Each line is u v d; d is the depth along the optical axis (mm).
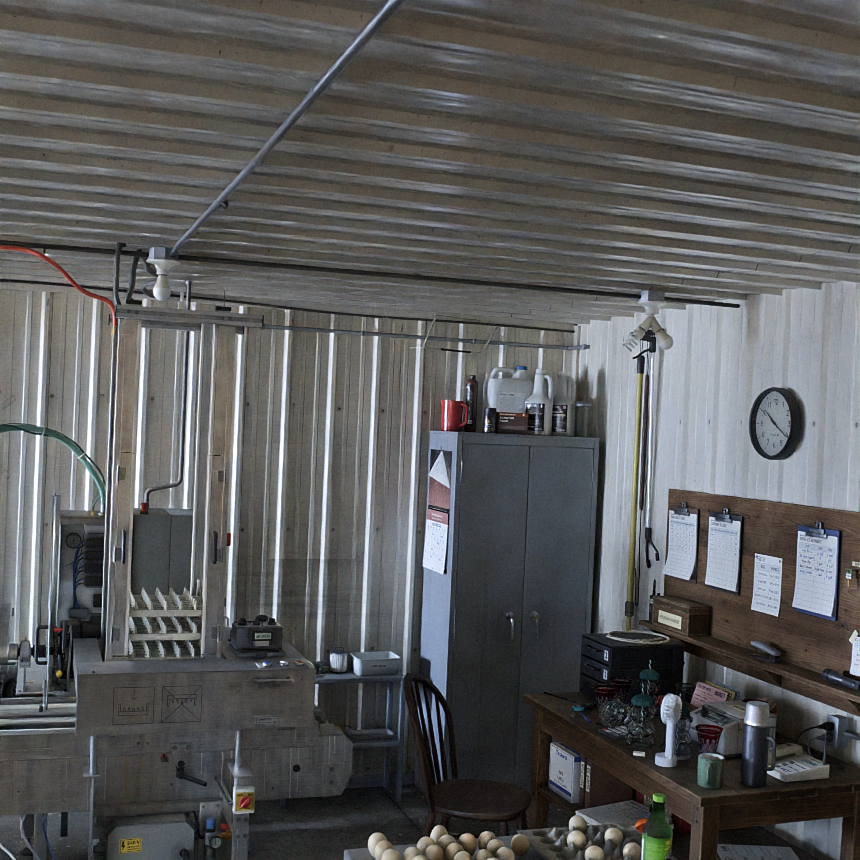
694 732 3931
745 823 3453
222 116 2161
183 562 4463
